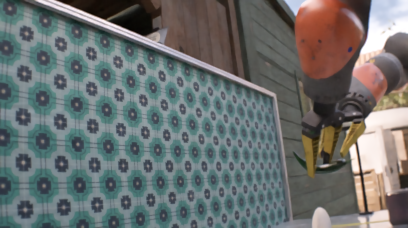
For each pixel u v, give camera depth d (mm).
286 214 1744
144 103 1029
